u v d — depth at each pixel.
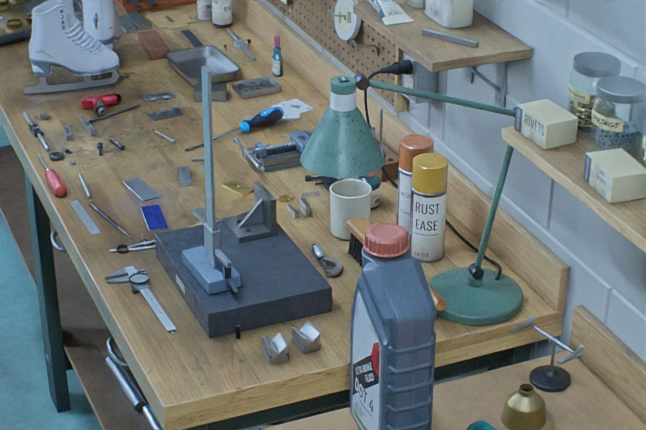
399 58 2.810
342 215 2.615
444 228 2.556
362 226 2.551
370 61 2.949
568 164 1.992
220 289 2.371
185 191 2.820
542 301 2.448
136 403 3.259
